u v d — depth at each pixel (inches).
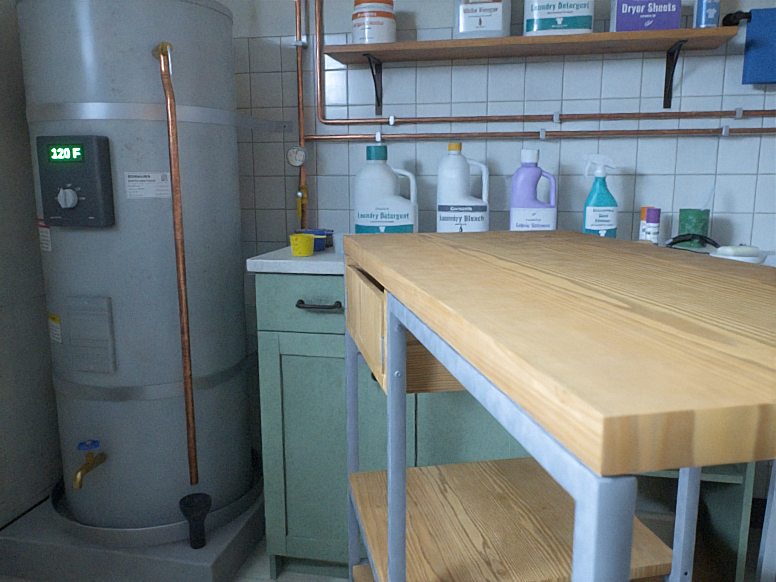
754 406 13.91
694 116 73.24
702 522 71.60
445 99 79.52
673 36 66.07
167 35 63.11
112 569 68.41
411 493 51.37
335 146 83.40
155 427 68.50
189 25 64.53
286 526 68.72
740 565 59.93
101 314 65.14
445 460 63.73
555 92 76.74
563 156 77.82
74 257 65.26
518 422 17.55
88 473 69.79
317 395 65.37
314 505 67.67
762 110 71.65
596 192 71.26
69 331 66.32
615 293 26.53
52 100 62.88
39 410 79.61
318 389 65.23
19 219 75.44
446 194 72.55
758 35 68.24
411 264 35.22
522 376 17.21
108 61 61.45
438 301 25.21
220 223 70.45
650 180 76.26
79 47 61.13
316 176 84.69
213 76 67.76
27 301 77.08
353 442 54.60
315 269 61.83
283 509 68.13
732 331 20.13
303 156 80.36
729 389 14.77
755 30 68.20
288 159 80.83
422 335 27.70
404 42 71.71
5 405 74.33
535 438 16.48
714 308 23.53
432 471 55.14
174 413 69.08
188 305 68.21
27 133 76.19
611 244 44.54
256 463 87.03
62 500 78.29
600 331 20.21
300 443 66.73
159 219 65.27
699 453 13.83
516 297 25.77
